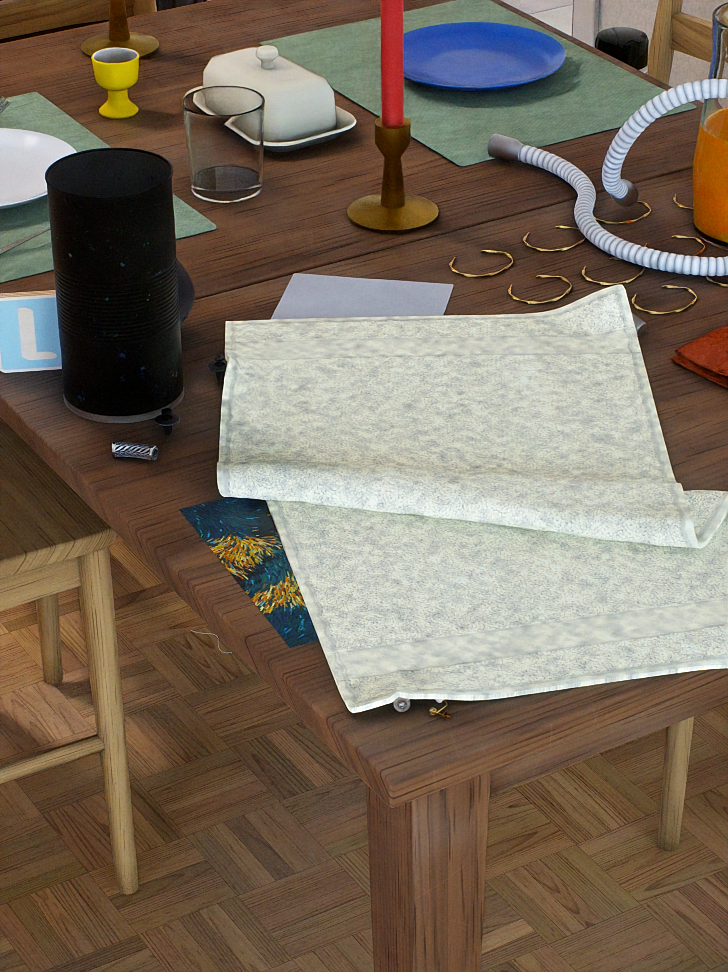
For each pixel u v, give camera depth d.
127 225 1.922
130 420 2.008
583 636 1.726
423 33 2.733
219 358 2.059
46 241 2.309
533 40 2.716
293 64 2.540
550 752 1.760
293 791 2.808
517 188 2.411
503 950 2.570
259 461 1.908
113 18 2.732
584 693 1.673
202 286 2.228
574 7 3.499
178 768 2.848
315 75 2.515
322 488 1.873
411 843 1.713
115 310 1.957
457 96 2.616
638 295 2.202
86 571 2.439
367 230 2.329
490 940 2.584
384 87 2.286
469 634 1.730
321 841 2.729
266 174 2.447
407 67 2.663
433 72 2.659
